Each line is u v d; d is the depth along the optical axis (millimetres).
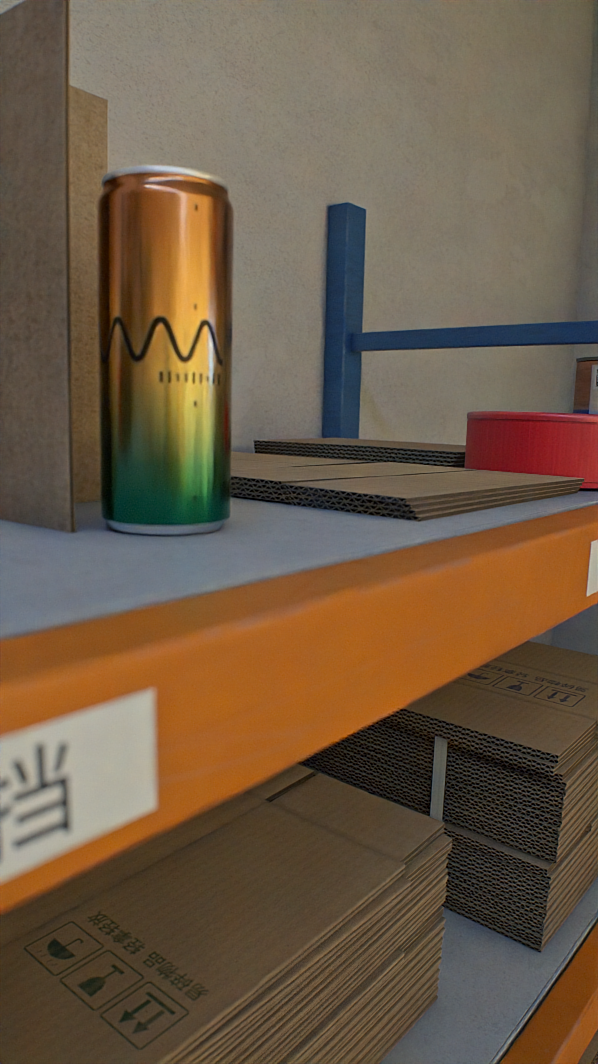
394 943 479
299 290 996
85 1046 324
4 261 317
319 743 222
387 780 679
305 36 940
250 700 196
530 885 591
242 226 901
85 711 155
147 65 766
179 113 806
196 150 831
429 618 265
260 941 398
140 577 232
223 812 530
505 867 605
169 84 790
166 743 175
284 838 499
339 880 454
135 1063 317
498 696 681
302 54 940
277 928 409
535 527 366
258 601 210
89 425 410
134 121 764
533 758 573
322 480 451
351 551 284
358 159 1056
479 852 620
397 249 1158
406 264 1182
